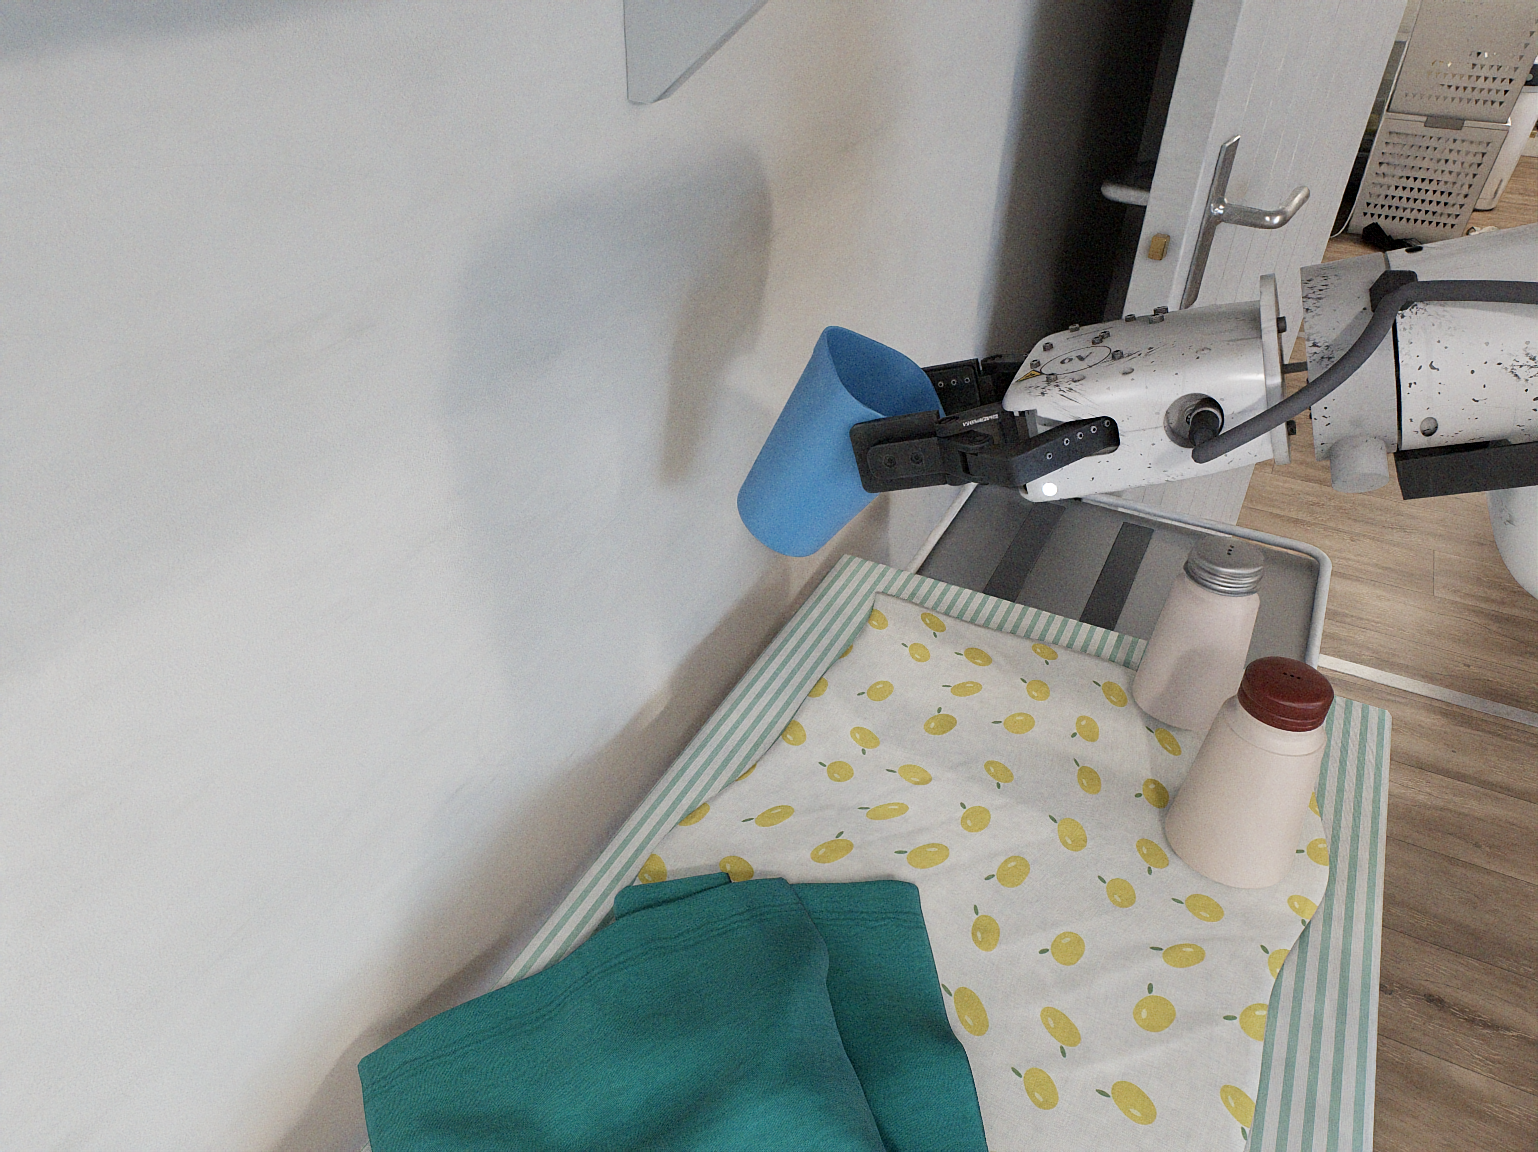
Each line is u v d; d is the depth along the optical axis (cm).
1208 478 154.3
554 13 42.0
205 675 35.7
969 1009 49.1
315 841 42.7
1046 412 43.4
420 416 41.4
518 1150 42.5
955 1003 49.3
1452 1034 148.0
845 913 52.6
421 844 49.2
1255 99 100.0
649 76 46.7
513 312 44.7
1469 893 167.2
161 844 36.0
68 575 30.5
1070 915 53.4
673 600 65.8
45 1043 34.2
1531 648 216.8
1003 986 50.1
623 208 49.7
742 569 74.3
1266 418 37.3
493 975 58.6
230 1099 42.6
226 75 30.7
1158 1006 49.5
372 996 49.1
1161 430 42.1
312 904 43.7
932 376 53.2
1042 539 85.4
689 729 73.7
